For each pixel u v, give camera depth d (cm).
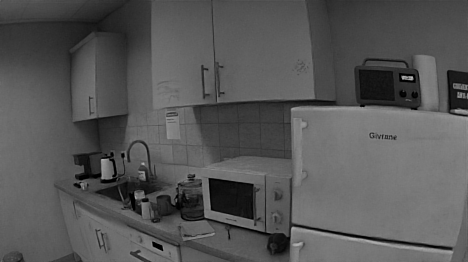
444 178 53.4
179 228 126.7
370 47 109.6
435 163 54.6
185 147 196.5
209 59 128.4
